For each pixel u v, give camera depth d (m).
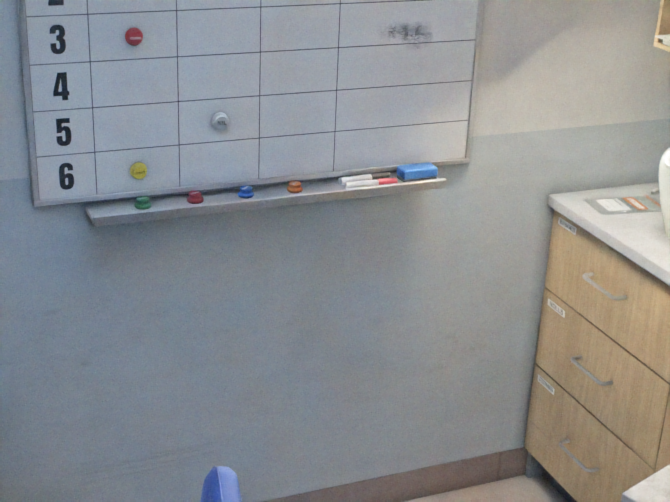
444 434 3.172
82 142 2.423
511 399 3.216
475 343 3.083
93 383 2.682
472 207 2.899
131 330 2.665
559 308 3.029
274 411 2.916
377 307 2.910
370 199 2.773
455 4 2.633
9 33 2.291
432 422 3.137
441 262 2.931
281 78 2.540
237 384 2.839
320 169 2.670
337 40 2.556
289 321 2.824
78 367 2.650
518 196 2.941
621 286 2.755
